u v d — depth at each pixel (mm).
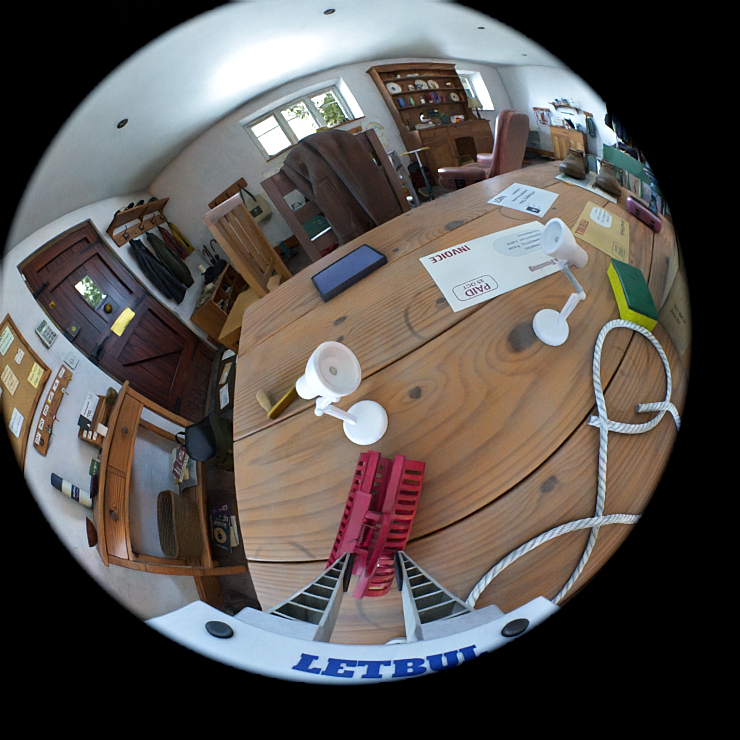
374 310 242
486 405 127
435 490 109
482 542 68
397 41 612
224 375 1689
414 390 163
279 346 282
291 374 239
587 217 145
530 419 102
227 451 861
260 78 911
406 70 1256
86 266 724
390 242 322
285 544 116
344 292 290
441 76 1214
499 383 131
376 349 207
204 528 595
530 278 162
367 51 858
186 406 1343
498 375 135
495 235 223
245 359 304
